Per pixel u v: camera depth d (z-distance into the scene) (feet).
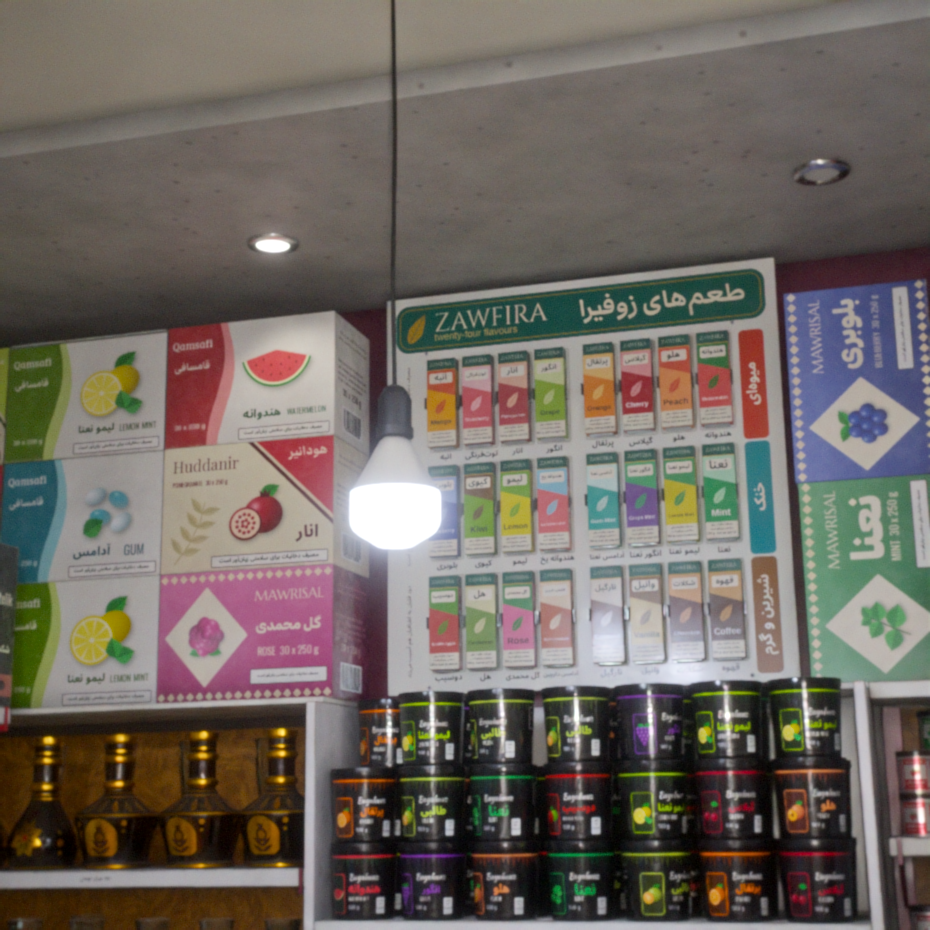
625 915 8.169
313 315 9.133
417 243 8.869
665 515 8.815
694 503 8.779
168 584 9.020
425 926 7.891
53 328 10.303
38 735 10.030
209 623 8.890
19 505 9.433
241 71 7.086
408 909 8.002
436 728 8.146
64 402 9.493
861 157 7.807
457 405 9.325
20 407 9.577
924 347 8.318
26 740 10.025
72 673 9.079
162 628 8.970
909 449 8.224
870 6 6.527
